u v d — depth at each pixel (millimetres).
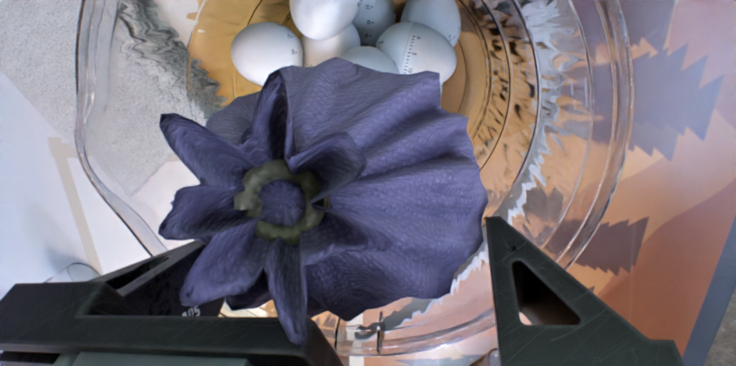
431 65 325
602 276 504
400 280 83
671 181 446
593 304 85
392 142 81
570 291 89
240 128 86
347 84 95
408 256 84
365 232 63
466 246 96
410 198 82
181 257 120
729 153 424
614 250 488
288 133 61
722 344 1326
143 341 78
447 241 87
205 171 63
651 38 398
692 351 524
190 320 78
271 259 65
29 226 659
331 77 93
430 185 84
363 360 633
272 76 59
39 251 677
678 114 419
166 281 113
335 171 65
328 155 66
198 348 73
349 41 349
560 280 92
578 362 77
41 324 89
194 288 63
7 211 655
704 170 435
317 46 349
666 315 508
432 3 345
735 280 478
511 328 86
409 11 357
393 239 79
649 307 508
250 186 69
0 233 678
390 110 82
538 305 101
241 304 94
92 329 84
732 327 1296
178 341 75
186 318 79
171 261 118
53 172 605
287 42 336
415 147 83
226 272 66
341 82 95
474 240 104
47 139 584
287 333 60
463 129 101
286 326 60
